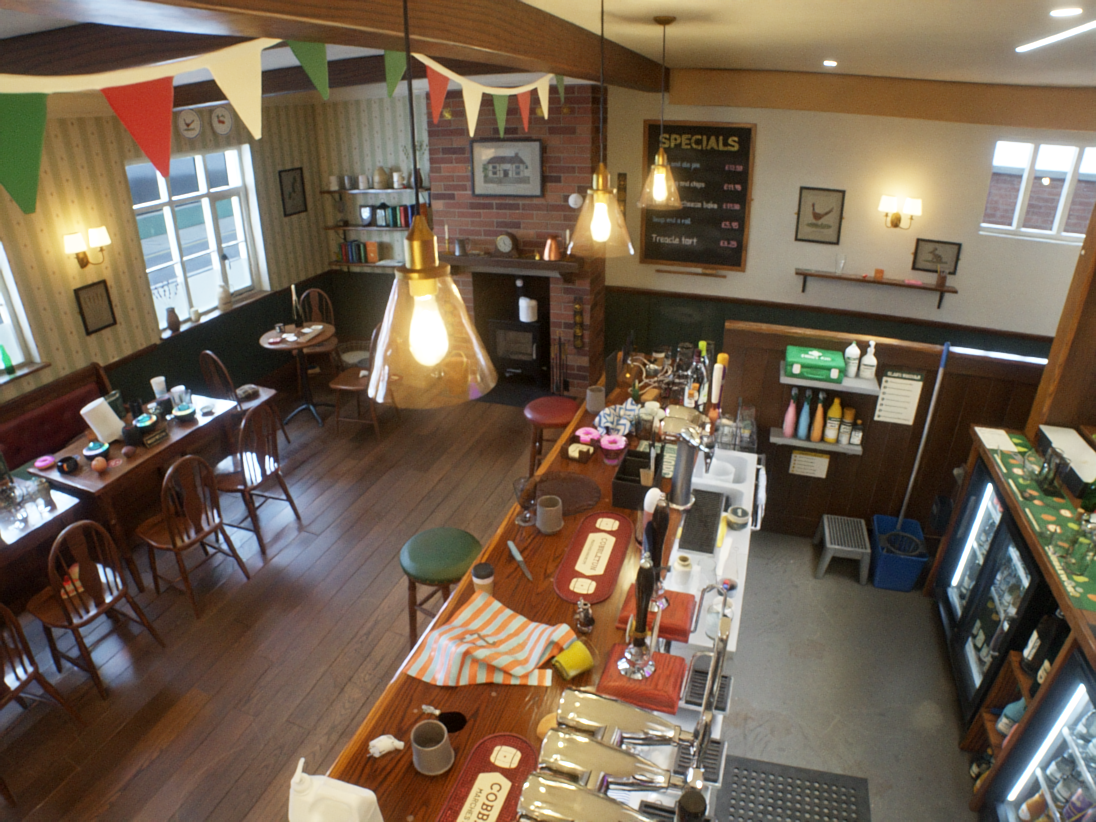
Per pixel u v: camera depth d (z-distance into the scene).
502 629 1.711
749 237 4.979
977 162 4.138
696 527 2.174
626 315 5.625
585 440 2.638
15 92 0.757
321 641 2.997
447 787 1.274
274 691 2.697
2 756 2.292
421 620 3.146
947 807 2.095
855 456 3.387
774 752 2.391
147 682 2.690
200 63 1.038
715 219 5.002
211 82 3.605
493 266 5.094
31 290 3.490
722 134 4.696
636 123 4.883
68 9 0.736
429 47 1.546
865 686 2.659
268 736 2.474
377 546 3.696
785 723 2.517
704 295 5.291
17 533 2.527
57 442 3.699
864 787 2.203
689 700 1.762
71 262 3.719
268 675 2.781
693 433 2.046
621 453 2.587
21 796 2.143
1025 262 4.295
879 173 4.424
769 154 4.649
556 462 2.530
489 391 5.692
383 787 1.268
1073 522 2.058
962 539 2.841
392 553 3.638
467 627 1.716
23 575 3.225
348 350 6.483
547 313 5.695
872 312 4.883
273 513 3.994
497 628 1.714
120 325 4.167
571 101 4.508
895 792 2.173
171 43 1.537
